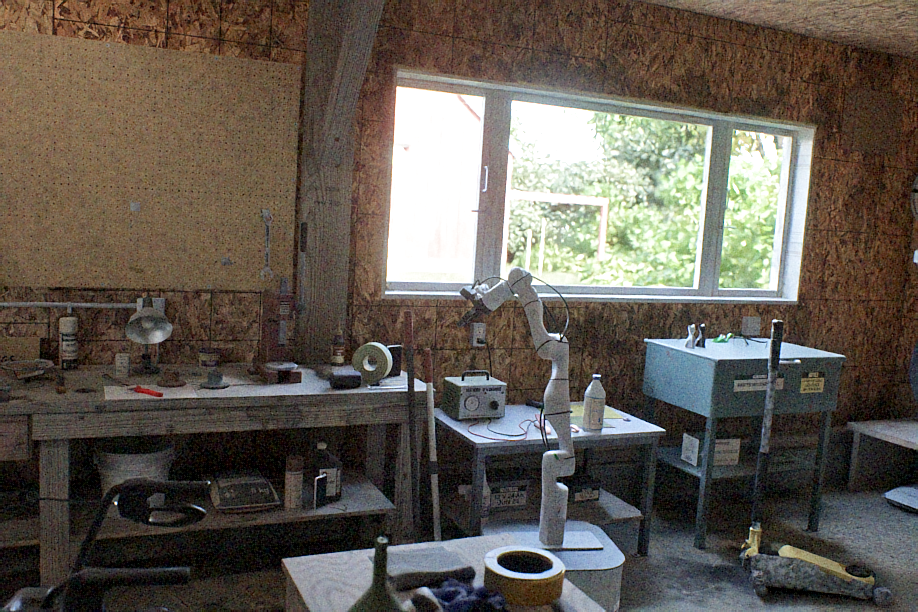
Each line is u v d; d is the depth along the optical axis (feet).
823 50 15.152
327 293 11.703
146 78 10.488
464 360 12.943
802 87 15.053
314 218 11.491
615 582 9.338
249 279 11.347
